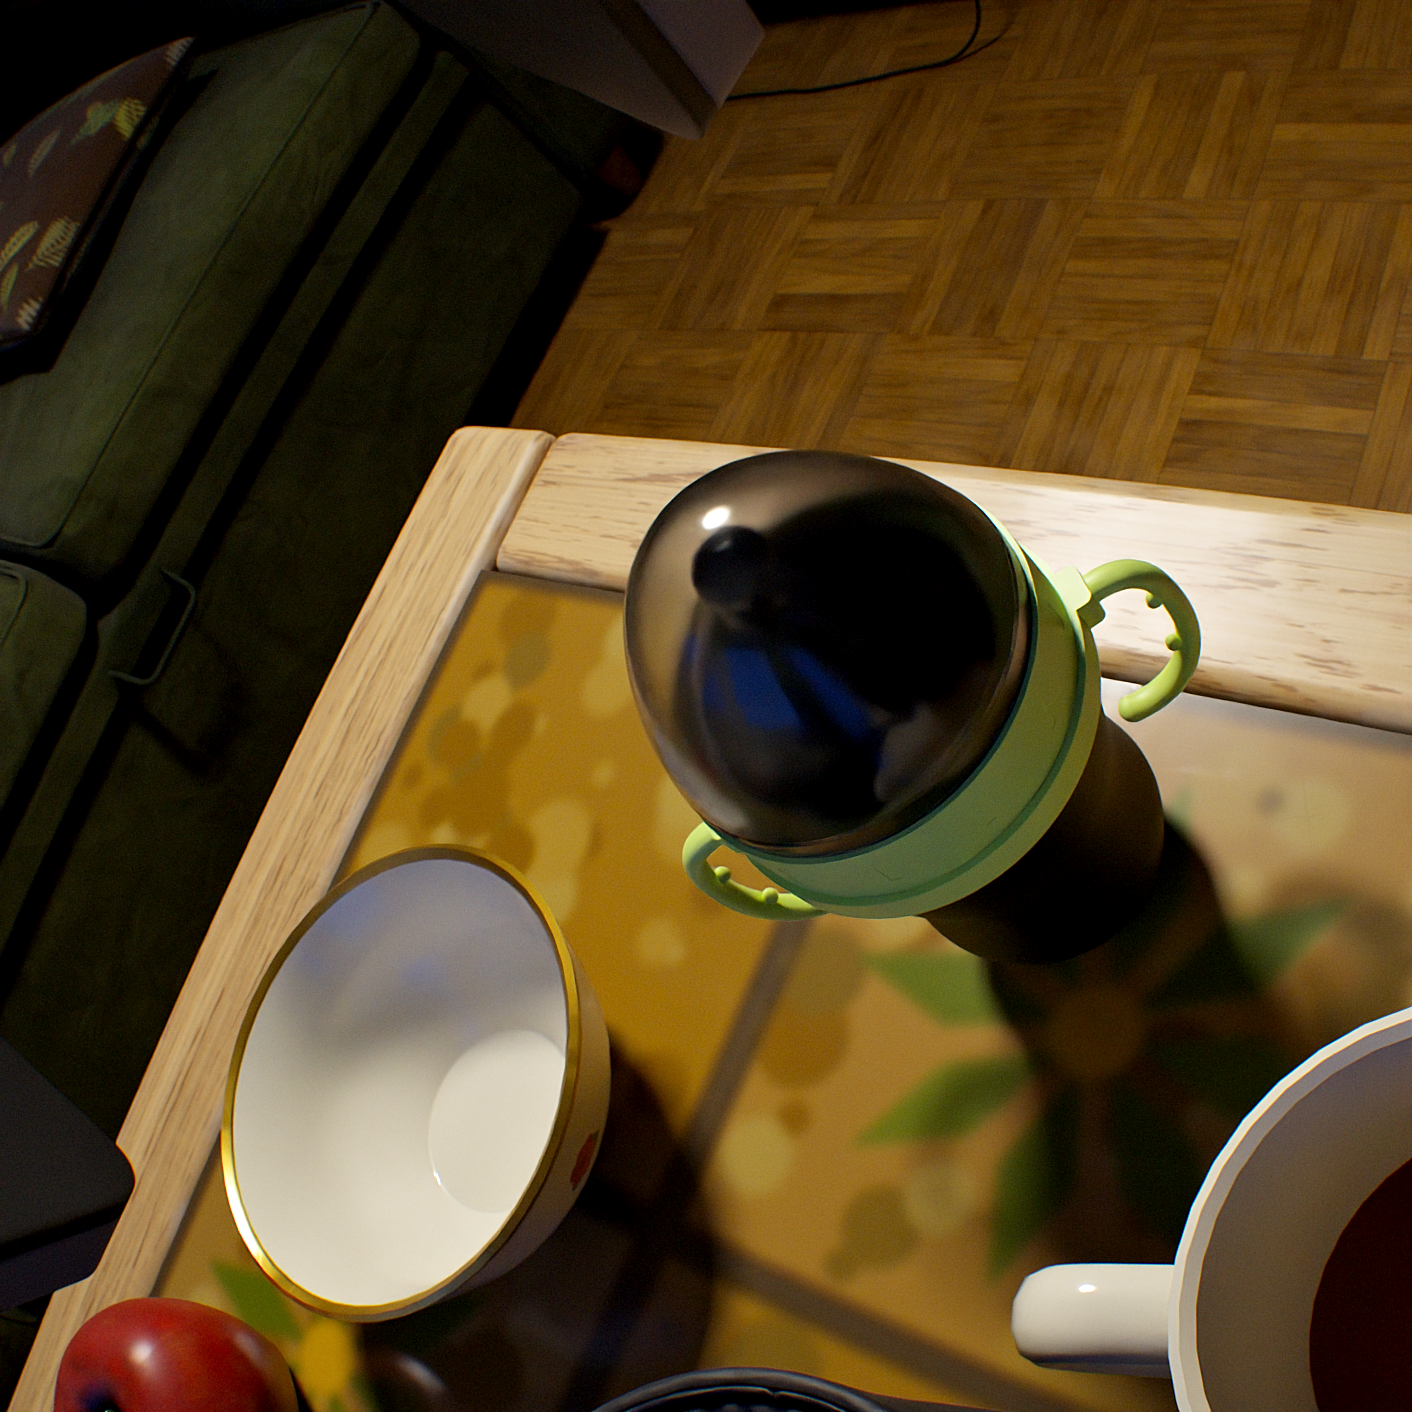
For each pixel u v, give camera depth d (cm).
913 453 134.3
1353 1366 23.2
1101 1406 28.3
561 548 48.8
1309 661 33.0
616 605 46.4
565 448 51.0
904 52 160.9
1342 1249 24.2
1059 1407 28.8
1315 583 33.7
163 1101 48.3
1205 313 122.9
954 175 147.4
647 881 41.0
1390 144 119.3
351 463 151.1
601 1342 35.4
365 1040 41.1
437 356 156.6
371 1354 39.0
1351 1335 23.5
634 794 42.7
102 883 137.4
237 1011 48.0
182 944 144.8
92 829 135.8
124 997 140.6
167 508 136.8
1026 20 152.2
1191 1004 31.3
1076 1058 32.2
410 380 154.6
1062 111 143.0
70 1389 35.7
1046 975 33.5
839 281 149.6
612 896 41.5
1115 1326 20.6
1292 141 125.4
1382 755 31.2
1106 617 36.5
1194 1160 29.7
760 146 167.2
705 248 164.1
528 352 173.7
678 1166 36.5
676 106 7.8
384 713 50.2
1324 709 32.5
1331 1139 21.6
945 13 160.2
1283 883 31.3
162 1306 37.4
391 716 50.0
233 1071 39.3
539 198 162.7
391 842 47.4
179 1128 47.3
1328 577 33.6
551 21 7.3
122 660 134.2
